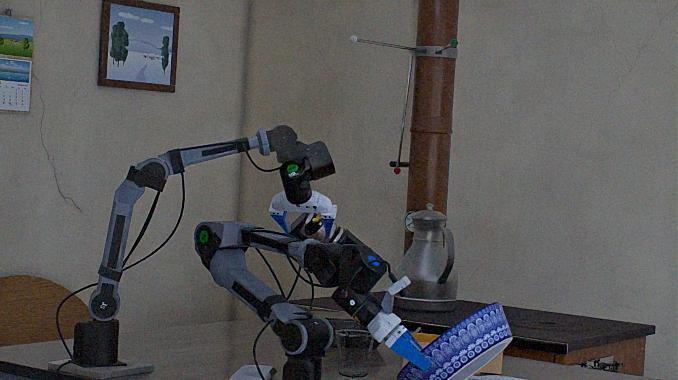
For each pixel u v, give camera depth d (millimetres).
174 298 4736
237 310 4980
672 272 4023
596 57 4167
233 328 3515
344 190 4707
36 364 2818
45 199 4224
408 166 4267
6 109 4052
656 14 4056
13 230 4128
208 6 4778
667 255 4032
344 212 4707
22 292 4123
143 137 4558
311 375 2454
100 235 4426
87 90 4337
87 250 4383
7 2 4051
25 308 4121
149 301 4634
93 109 4363
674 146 4022
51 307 4205
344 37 4711
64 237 4299
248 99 4956
